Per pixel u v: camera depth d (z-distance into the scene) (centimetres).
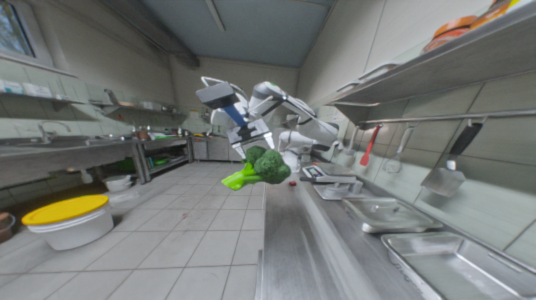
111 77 177.9
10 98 110.4
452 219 39.6
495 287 26.4
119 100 189.7
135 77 208.8
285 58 261.3
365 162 67.1
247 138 32.3
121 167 184.8
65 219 79.1
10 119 111.3
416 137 51.2
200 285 72.3
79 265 77.8
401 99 57.2
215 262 84.9
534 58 25.2
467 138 33.4
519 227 29.3
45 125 129.0
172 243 96.1
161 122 267.1
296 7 151.2
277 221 40.9
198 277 76.0
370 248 33.5
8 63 108.3
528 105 29.5
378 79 40.0
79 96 149.9
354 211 41.1
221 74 288.9
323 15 159.1
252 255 91.3
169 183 188.6
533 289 24.1
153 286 70.4
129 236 99.3
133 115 211.1
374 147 70.8
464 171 38.1
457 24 32.5
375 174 68.6
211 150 289.5
